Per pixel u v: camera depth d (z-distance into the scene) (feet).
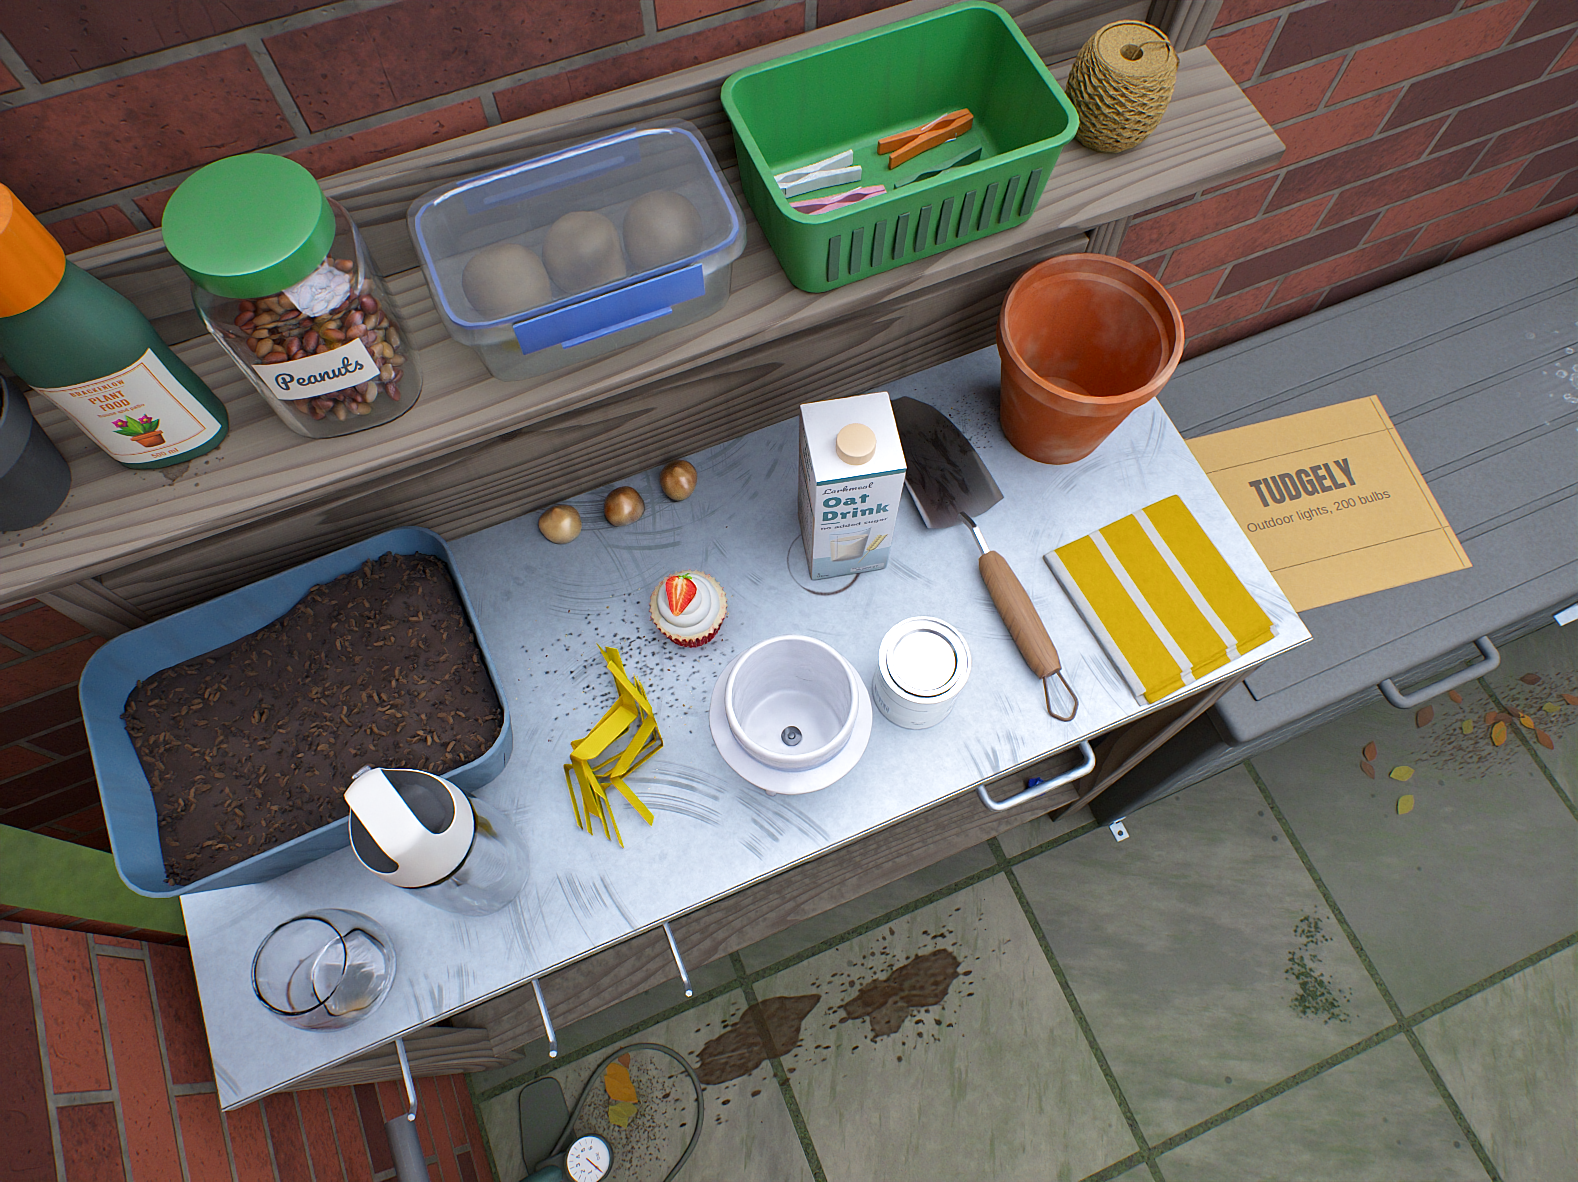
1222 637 3.157
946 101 2.548
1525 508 4.339
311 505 2.899
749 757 2.715
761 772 2.711
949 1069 5.296
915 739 3.058
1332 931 5.557
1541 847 5.734
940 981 5.450
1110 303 3.212
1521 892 5.642
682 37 2.272
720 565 3.268
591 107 2.236
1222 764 5.201
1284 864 5.689
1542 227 4.916
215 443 2.203
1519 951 5.526
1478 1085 5.277
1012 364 2.995
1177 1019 5.388
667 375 2.353
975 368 3.552
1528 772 5.893
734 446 3.431
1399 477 4.363
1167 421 3.476
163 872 2.647
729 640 3.173
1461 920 5.585
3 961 2.367
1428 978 5.473
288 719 2.816
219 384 2.282
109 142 1.973
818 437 2.719
